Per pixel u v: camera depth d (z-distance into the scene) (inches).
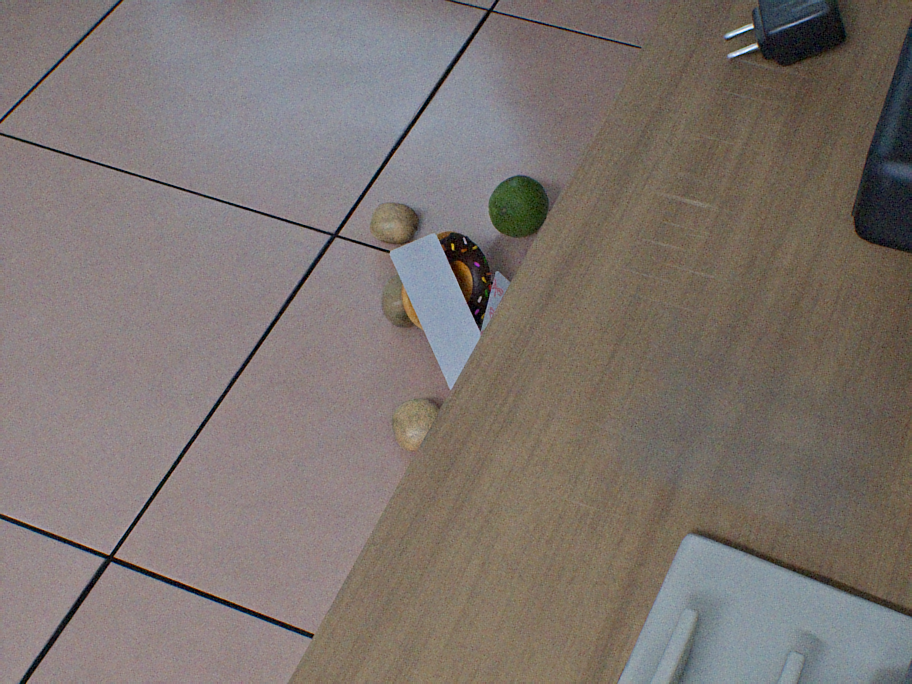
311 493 49.63
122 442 51.20
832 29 31.36
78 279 56.74
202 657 45.38
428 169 61.13
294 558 47.83
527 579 23.22
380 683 21.98
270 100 64.31
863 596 22.97
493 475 24.64
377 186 60.43
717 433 25.23
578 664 22.17
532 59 66.26
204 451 50.90
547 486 24.47
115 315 55.41
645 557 23.49
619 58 66.25
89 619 46.36
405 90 64.74
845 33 33.14
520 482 24.54
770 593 22.47
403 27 67.97
